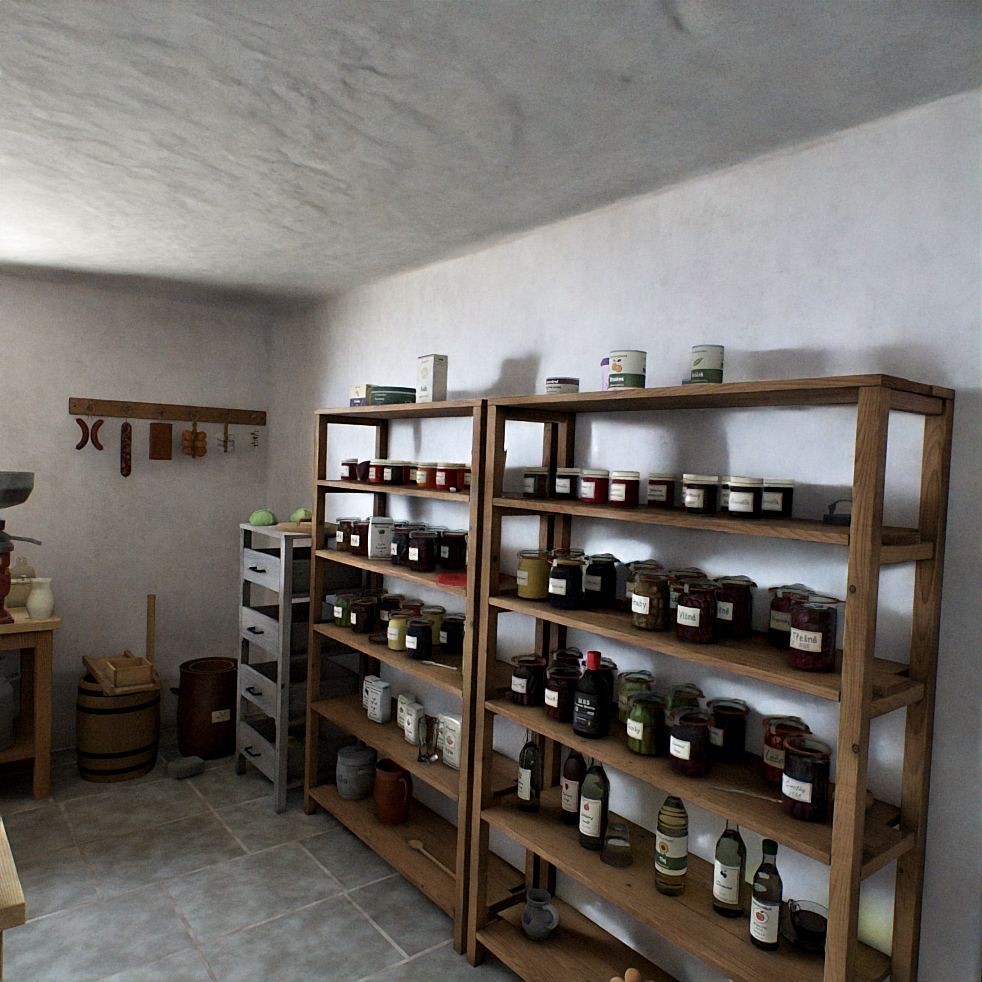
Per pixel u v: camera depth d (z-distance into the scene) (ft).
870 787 5.669
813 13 4.350
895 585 5.533
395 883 9.125
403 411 9.082
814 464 6.023
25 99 5.834
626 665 7.556
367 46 4.886
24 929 7.998
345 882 9.104
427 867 8.781
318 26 4.679
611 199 7.527
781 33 4.562
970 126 5.158
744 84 5.184
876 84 5.116
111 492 12.956
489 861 8.965
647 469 7.354
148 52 5.066
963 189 5.191
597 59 4.936
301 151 6.636
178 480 13.633
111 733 11.441
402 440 10.890
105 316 12.742
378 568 9.182
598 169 6.783
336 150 6.585
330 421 10.621
